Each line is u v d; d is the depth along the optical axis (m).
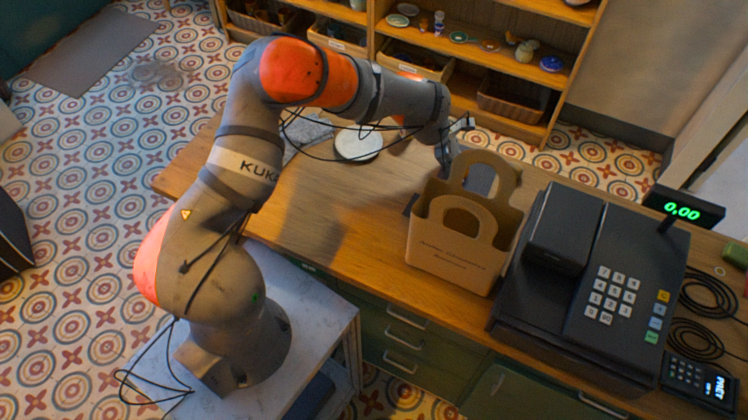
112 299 2.194
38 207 2.462
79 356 2.051
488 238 1.018
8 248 2.122
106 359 2.046
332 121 1.549
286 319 1.239
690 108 2.399
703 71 2.235
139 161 2.629
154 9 3.367
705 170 2.388
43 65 3.040
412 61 2.825
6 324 2.124
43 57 3.089
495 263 1.074
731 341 1.166
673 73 2.307
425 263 1.228
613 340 1.034
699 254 1.296
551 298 1.113
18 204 2.471
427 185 1.156
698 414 1.074
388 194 1.396
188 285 0.847
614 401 1.104
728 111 2.095
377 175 1.433
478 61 2.419
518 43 2.494
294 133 1.476
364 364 2.044
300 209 1.366
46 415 1.921
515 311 1.095
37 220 2.419
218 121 1.546
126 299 2.194
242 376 1.173
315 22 2.849
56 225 2.404
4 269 2.171
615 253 1.102
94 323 2.131
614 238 1.119
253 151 0.887
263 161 0.896
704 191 2.547
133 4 3.398
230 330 0.930
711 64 2.195
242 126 0.895
